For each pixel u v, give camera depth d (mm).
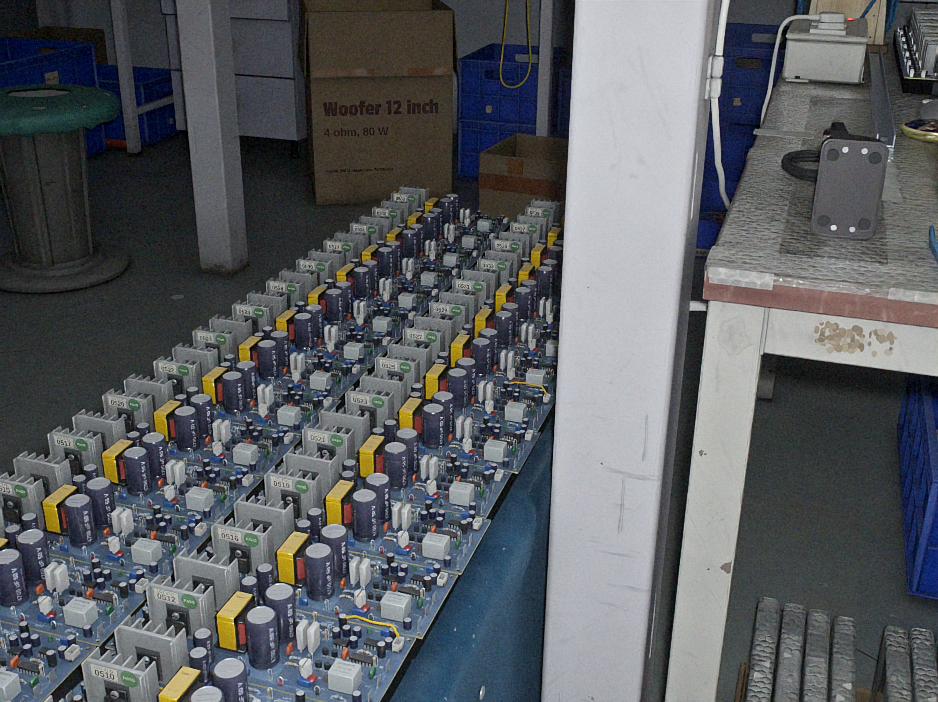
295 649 789
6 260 3012
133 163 4093
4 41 4152
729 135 3543
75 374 2412
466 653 841
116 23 3992
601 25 822
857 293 820
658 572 1056
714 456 923
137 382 1097
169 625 791
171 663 742
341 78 3470
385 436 1059
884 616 1665
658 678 1532
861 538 1859
